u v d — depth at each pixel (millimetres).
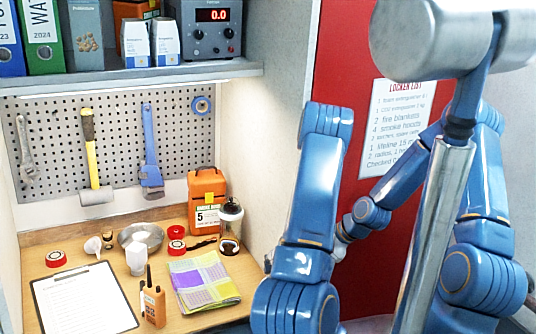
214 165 1706
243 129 1468
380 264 1505
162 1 1394
